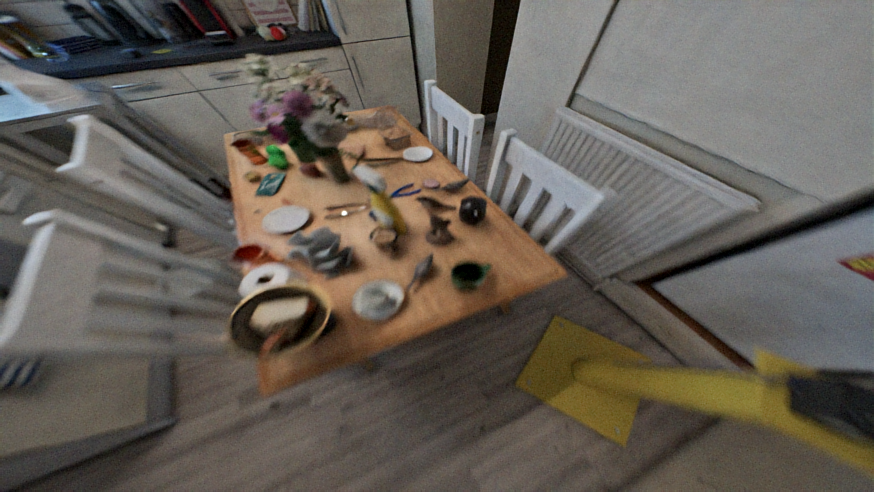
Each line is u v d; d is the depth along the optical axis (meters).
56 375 0.806
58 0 1.279
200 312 1.353
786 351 0.869
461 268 0.655
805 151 0.562
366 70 1.733
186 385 1.142
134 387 0.974
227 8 1.523
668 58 0.670
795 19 0.488
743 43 0.555
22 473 0.791
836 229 0.631
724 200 0.661
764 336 0.903
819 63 0.492
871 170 0.505
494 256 0.717
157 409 1.042
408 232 0.773
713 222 0.713
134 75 1.317
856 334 0.701
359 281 0.669
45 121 0.996
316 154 0.788
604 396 1.098
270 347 0.447
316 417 1.068
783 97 0.549
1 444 0.649
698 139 0.708
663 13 0.634
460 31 1.517
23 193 0.996
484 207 0.703
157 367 1.133
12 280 0.794
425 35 1.560
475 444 1.012
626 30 0.714
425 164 0.984
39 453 0.705
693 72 0.645
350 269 0.692
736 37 0.558
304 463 0.978
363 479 0.950
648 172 0.787
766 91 0.564
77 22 1.286
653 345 1.242
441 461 0.980
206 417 1.069
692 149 0.738
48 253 0.468
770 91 0.559
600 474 0.956
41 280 0.436
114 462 0.982
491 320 1.321
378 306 0.580
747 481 0.755
